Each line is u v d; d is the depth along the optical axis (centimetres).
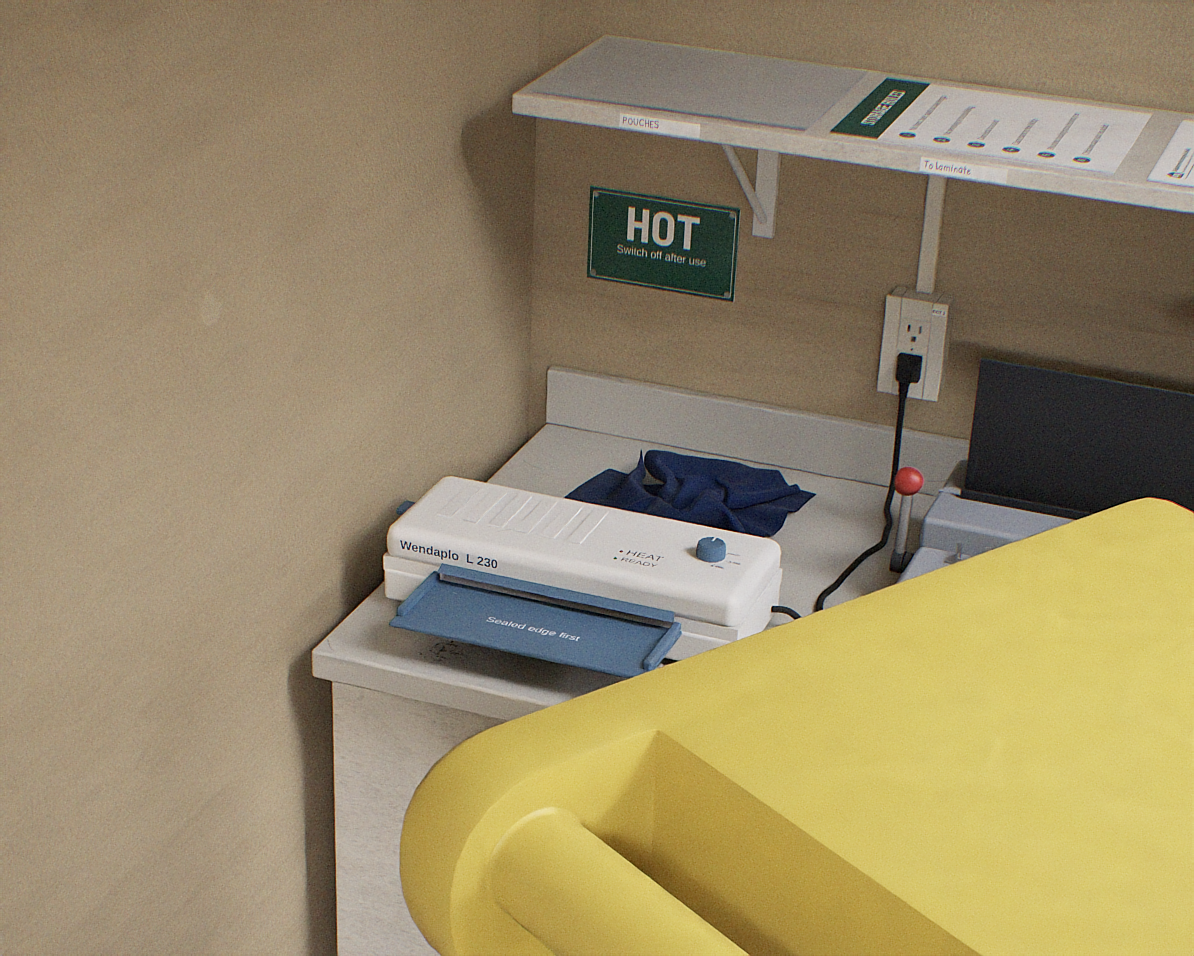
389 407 252.5
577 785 144.1
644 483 275.9
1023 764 143.2
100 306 193.6
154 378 204.4
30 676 195.6
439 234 255.2
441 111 248.8
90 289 191.6
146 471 206.5
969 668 153.0
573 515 246.3
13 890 200.4
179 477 212.3
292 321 226.7
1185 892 132.1
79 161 186.1
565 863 139.1
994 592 161.9
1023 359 266.2
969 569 164.8
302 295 227.5
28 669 195.1
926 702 149.3
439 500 248.8
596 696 149.2
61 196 184.8
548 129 274.4
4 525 187.1
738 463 276.2
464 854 141.0
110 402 198.3
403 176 243.4
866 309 270.3
